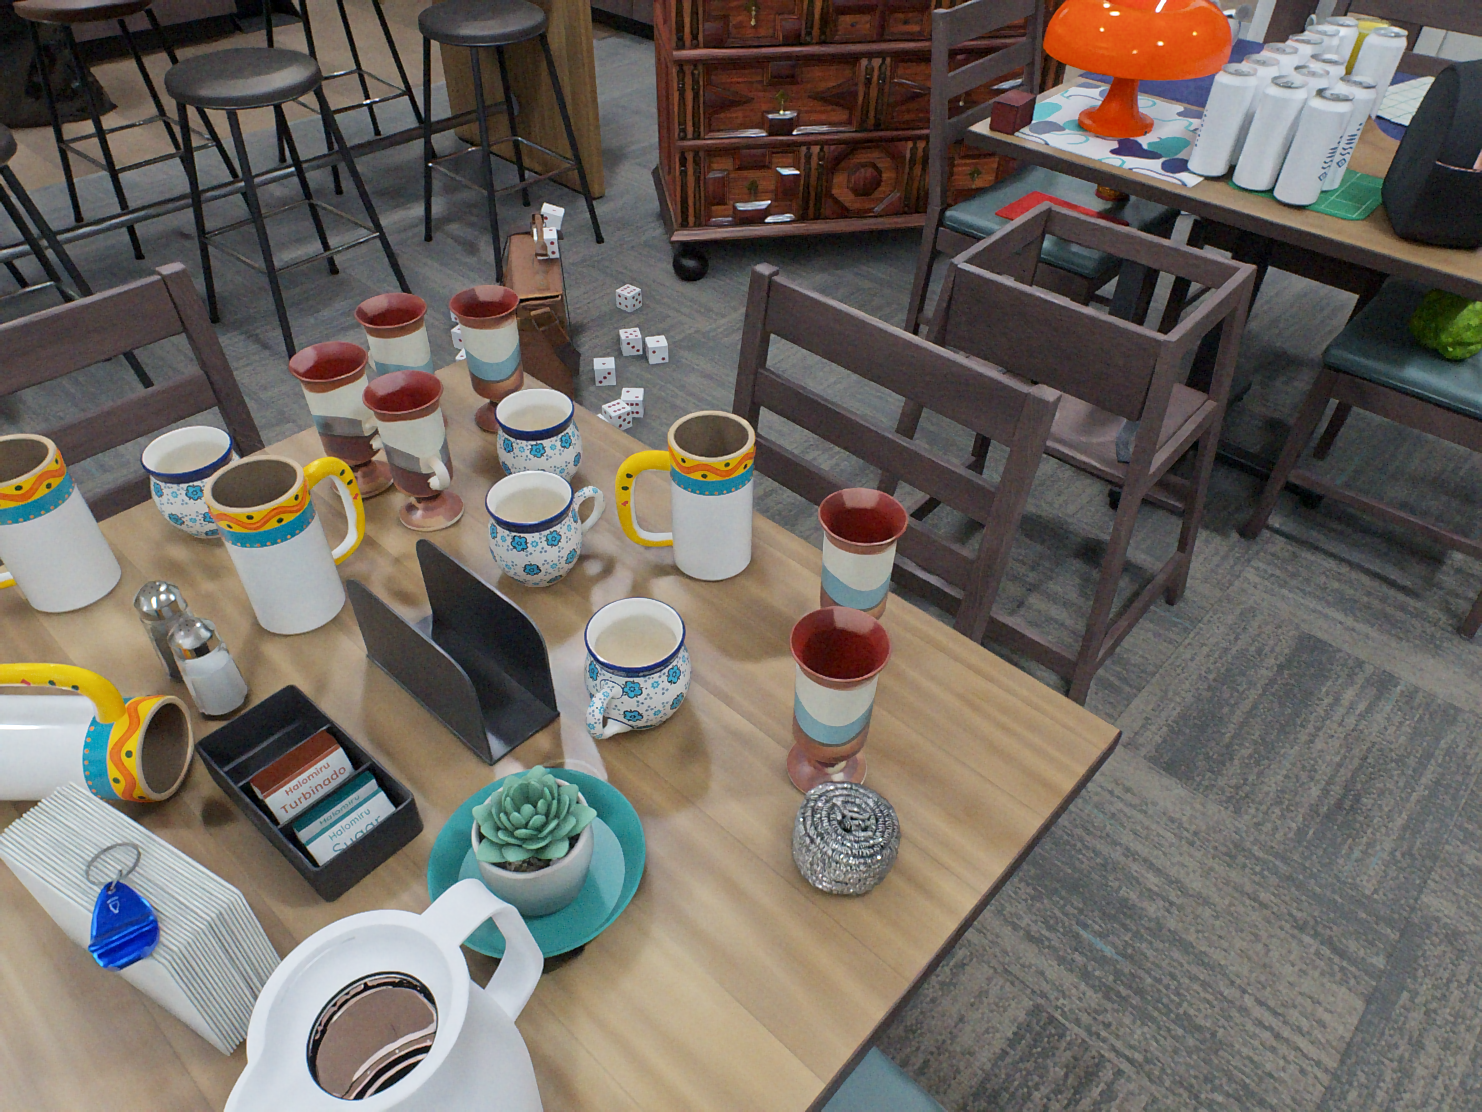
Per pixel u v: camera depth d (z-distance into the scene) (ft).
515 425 3.660
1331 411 8.487
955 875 2.544
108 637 3.099
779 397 4.336
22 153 12.032
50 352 3.868
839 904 2.482
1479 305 5.872
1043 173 8.182
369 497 3.608
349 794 2.517
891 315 9.581
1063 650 5.799
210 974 2.060
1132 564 7.065
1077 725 2.899
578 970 2.353
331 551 3.396
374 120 12.528
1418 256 5.108
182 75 7.727
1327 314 9.690
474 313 3.762
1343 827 5.537
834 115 9.215
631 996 2.310
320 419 3.395
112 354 4.019
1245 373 8.906
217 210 11.017
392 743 2.820
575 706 2.924
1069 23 5.877
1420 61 7.682
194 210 8.600
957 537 7.249
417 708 2.911
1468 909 5.199
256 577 2.950
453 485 3.665
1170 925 5.101
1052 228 5.750
